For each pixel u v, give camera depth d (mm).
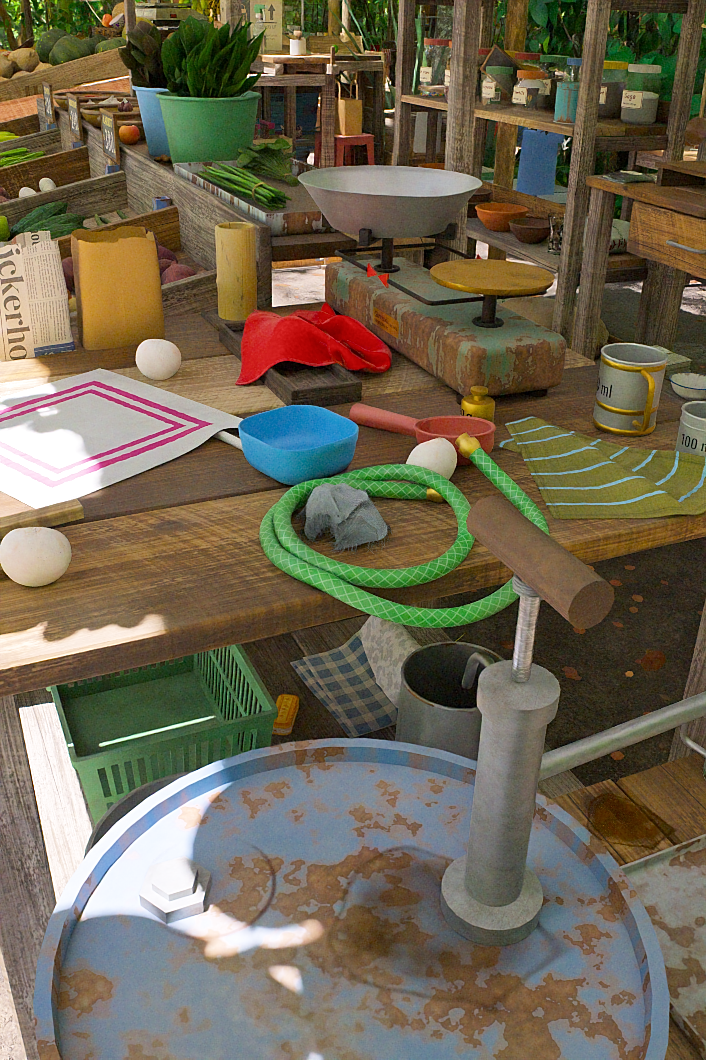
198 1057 492
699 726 1087
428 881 598
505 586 773
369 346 1238
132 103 2899
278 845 621
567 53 6396
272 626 741
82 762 1145
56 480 911
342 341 1207
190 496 893
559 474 947
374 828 636
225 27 1863
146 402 1090
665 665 2068
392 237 1252
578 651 2108
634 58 5839
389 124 6718
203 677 1533
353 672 1580
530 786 520
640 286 4893
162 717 1477
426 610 745
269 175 1873
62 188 2131
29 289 1185
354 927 567
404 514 871
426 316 1153
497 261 1159
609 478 927
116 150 2123
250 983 532
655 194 2563
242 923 567
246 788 666
